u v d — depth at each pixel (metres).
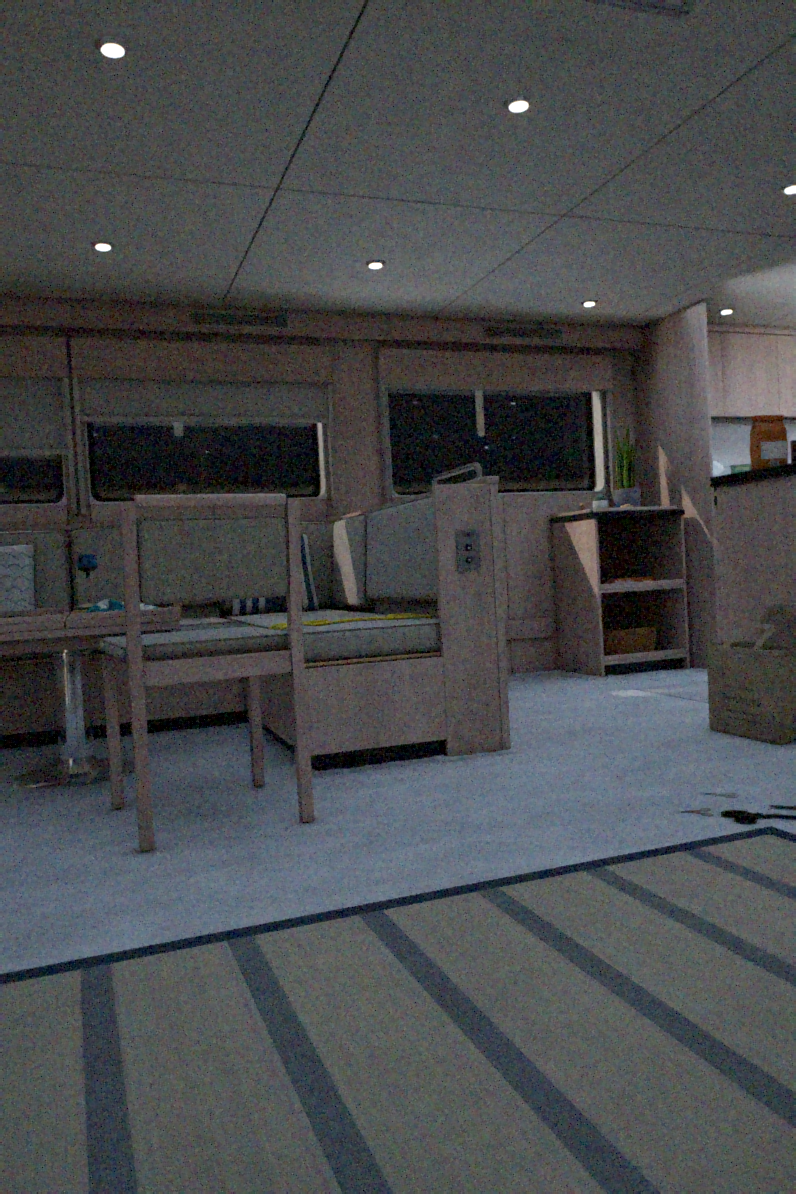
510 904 1.567
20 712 3.362
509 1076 1.041
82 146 2.597
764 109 2.593
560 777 2.493
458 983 1.280
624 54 2.272
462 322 4.593
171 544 2.007
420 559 3.146
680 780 2.389
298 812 2.270
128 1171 0.908
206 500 2.039
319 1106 1.002
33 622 2.400
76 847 2.067
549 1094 1.001
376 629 2.756
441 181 2.960
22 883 1.833
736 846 1.813
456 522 2.809
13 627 2.382
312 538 4.308
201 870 1.856
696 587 4.663
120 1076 1.084
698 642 4.674
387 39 2.154
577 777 2.482
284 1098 1.021
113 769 2.385
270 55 2.194
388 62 2.251
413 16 2.070
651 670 4.654
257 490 6.655
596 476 5.074
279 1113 0.993
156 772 2.842
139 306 4.058
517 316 4.620
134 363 4.097
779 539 2.981
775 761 2.547
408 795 2.383
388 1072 1.062
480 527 2.837
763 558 3.057
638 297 4.397
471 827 2.060
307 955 1.401
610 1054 1.076
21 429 3.986
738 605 3.188
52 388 4.028
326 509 4.475
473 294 4.207
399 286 4.031
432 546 3.037
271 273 3.768
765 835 1.873
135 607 1.990
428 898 1.617
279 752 3.049
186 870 1.861
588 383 4.898
